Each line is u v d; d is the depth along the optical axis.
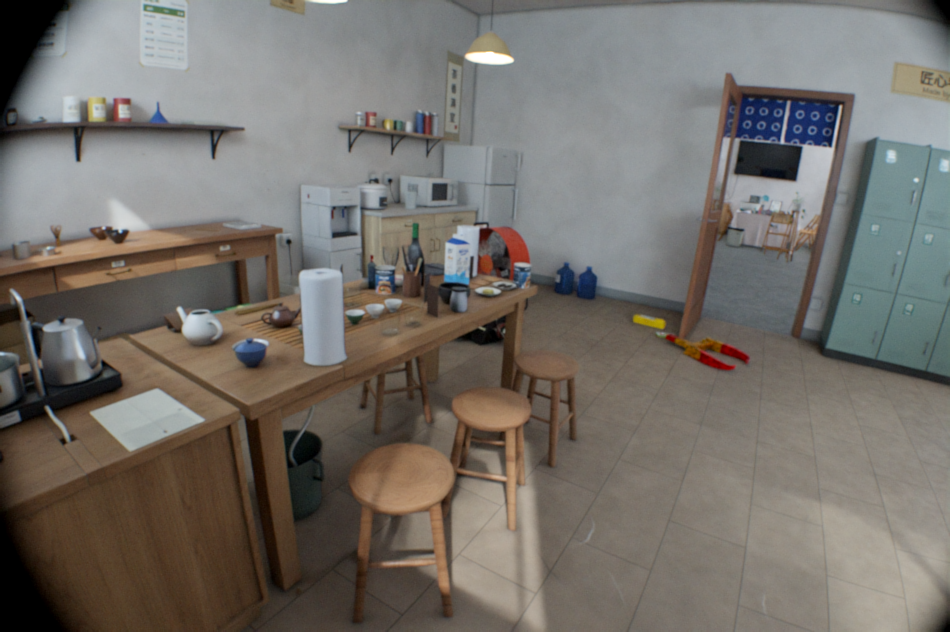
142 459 0.877
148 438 0.912
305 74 3.376
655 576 1.541
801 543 1.701
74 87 2.119
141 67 2.403
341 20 3.516
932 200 3.084
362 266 3.938
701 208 4.373
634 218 4.713
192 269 2.990
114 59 2.260
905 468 2.205
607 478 2.054
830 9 3.423
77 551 0.784
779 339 4.118
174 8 2.456
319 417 2.350
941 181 3.020
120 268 2.221
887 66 3.326
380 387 2.210
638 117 4.453
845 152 3.660
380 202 3.826
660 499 1.937
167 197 2.739
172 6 2.442
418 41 4.305
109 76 2.266
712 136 4.168
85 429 0.909
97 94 2.239
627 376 3.117
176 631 1.010
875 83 3.409
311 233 3.586
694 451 2.303
